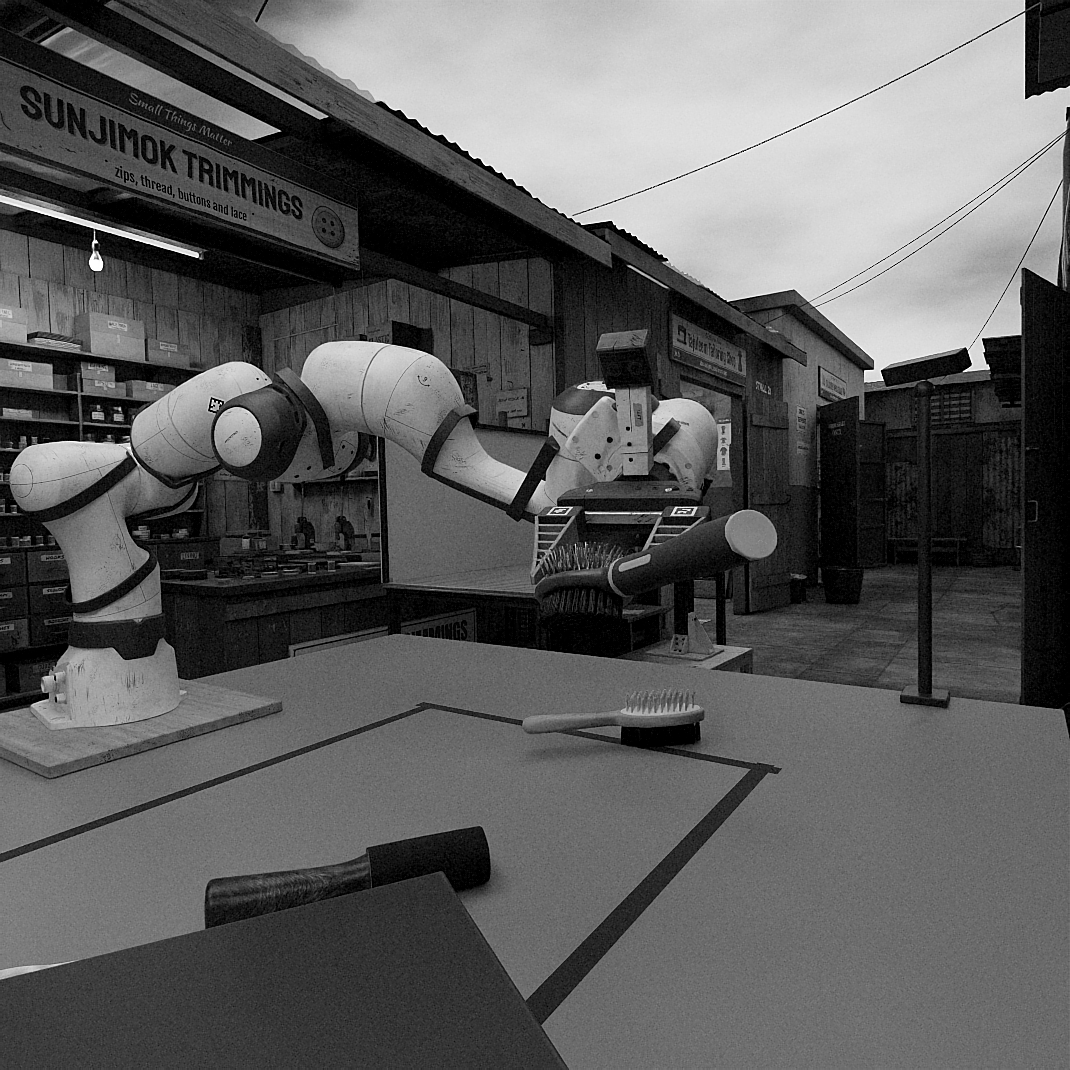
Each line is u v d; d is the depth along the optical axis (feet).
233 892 1.646
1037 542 10.802
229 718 3.286
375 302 16.398
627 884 1.848
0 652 13.206
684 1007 1.394
